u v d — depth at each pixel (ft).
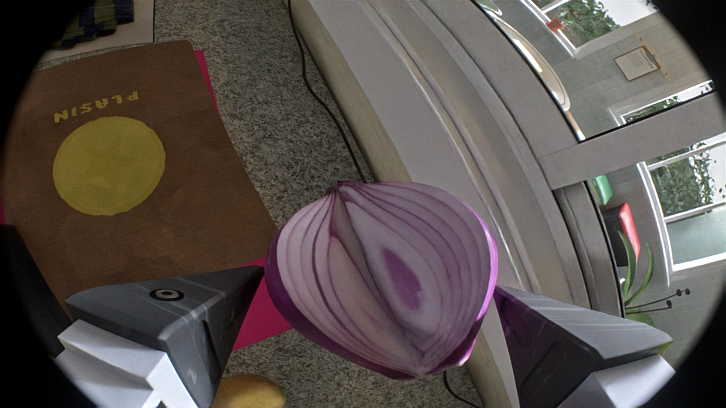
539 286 0.746
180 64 0.806
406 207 0.325
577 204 0.882
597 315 0.208
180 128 0.763
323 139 1.023
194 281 0.233
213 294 0.211
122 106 0.675
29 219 0.452
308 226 0.312
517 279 0.733
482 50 0.854
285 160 0.924
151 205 0.666
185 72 0.810
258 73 0.969
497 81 0.864
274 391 0.551
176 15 0.844
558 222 0.836
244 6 1.032
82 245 0.531
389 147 1.012
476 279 0.267
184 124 0.773
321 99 1.076
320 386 0.730
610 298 0.838
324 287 0.268
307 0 1.058
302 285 0.259
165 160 0.718
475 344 0.979
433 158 0.821
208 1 0.940
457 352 0.255
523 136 0.851
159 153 0.713
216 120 0.828
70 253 0.505
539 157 0.854
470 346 0.268
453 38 0.878
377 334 0.266
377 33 0.802
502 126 0.882
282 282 0.247
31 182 0.474
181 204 0.712
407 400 0.843
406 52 0.811
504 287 0.318
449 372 0.970
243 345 0.673
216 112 0.836
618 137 0.649
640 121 0.586
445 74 0.837
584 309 0.228
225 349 0.215
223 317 0.221
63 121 0.557
